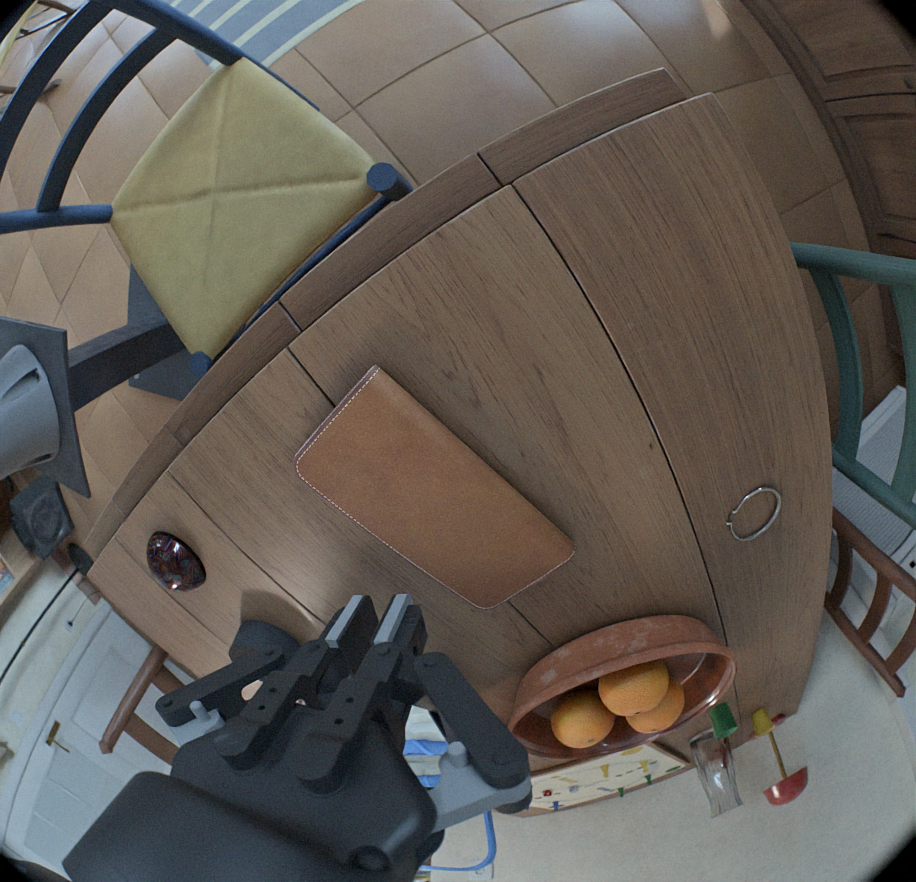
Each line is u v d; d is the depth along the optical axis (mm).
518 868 676
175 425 320
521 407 265
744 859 335
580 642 352
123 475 1254
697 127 172
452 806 69
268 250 509
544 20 602
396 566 330
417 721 315
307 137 433
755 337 232
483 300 236
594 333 241
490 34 639
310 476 271
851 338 336
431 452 259
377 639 138
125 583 387
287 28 604
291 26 602
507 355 250
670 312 231
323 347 252
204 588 367
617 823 678
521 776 73
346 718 92
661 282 223
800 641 411
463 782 77
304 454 263
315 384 264
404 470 265
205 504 314
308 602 359
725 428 264
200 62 625
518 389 260
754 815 440
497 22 617
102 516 383
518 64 680
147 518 329
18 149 586
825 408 250
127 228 475
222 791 65
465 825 904
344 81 708
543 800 678
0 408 352
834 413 1021
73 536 1474
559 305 235
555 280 229
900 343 763
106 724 1211
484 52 666
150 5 140
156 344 844
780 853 272
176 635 424
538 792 633
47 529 1275
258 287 533
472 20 617
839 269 281
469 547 292
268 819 58
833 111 471
